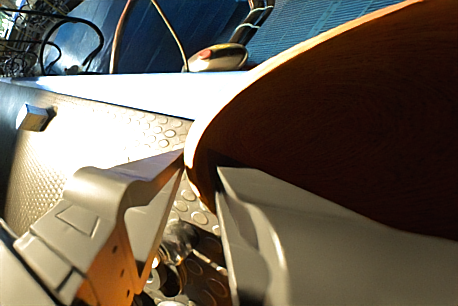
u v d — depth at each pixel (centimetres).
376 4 60.2
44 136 66.0
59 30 367.0
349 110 7.1
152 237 5.5
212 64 34.4
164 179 5.9
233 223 5.1
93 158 38.8
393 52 5.2
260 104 7.9
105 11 221.0
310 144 8.0
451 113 5.7
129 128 32.6
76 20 89.1
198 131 5.6
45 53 408.8
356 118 7.1
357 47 5.1
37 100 86.4
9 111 142.9
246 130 8.7
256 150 8.9
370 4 60.8
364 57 5.5
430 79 5.5
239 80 5.0
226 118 8.2
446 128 5.9
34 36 484.6
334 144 7.7
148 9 154.9
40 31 483.9
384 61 5.5
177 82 22.7
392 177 6.8
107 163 34.8
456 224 5.6
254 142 8.8
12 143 104.5
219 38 99.0
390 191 6.7
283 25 78.0
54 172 51.8
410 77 5.7
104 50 196.6
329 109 7.3
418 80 5.6
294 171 8.4
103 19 219.0
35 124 68.3
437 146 6.1
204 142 8.2
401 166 6.7
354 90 6.6
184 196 22.1
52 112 65.8
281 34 77.7
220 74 18.9
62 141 53.0
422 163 6.3
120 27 43.8
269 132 8.4
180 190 22.6
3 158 113.2
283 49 75.9
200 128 5.5
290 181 8.3
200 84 20.3
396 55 5.3
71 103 55.1
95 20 237.8
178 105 23.5
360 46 5.1
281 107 7.9
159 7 21.9
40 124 69.4
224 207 5.6
